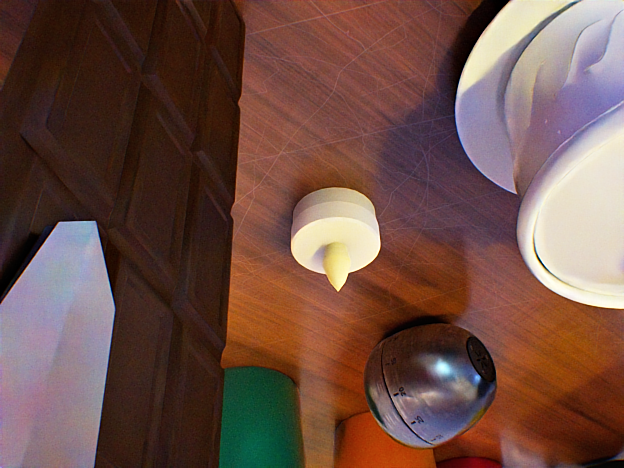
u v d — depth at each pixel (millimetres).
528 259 220
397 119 268
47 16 118
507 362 409
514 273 344
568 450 506
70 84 113
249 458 498
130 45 142
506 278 347
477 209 308
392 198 301
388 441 446
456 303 362
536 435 485
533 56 227
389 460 449
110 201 117
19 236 92
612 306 241
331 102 261
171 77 158
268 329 374
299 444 483
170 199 142
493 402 446
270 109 262
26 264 89
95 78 123
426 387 333
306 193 297
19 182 96
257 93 257
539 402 448
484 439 487
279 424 459
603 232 204
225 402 434
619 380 429
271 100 259
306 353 394
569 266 224
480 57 236
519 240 216
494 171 276
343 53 245
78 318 82
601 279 227
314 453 495
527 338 390
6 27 233
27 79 107
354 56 246
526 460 517
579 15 218
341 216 283
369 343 388
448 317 371
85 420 80
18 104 104
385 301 358
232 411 443
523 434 483
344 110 264
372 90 257
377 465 453
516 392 437
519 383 428
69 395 74
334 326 374
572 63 207
